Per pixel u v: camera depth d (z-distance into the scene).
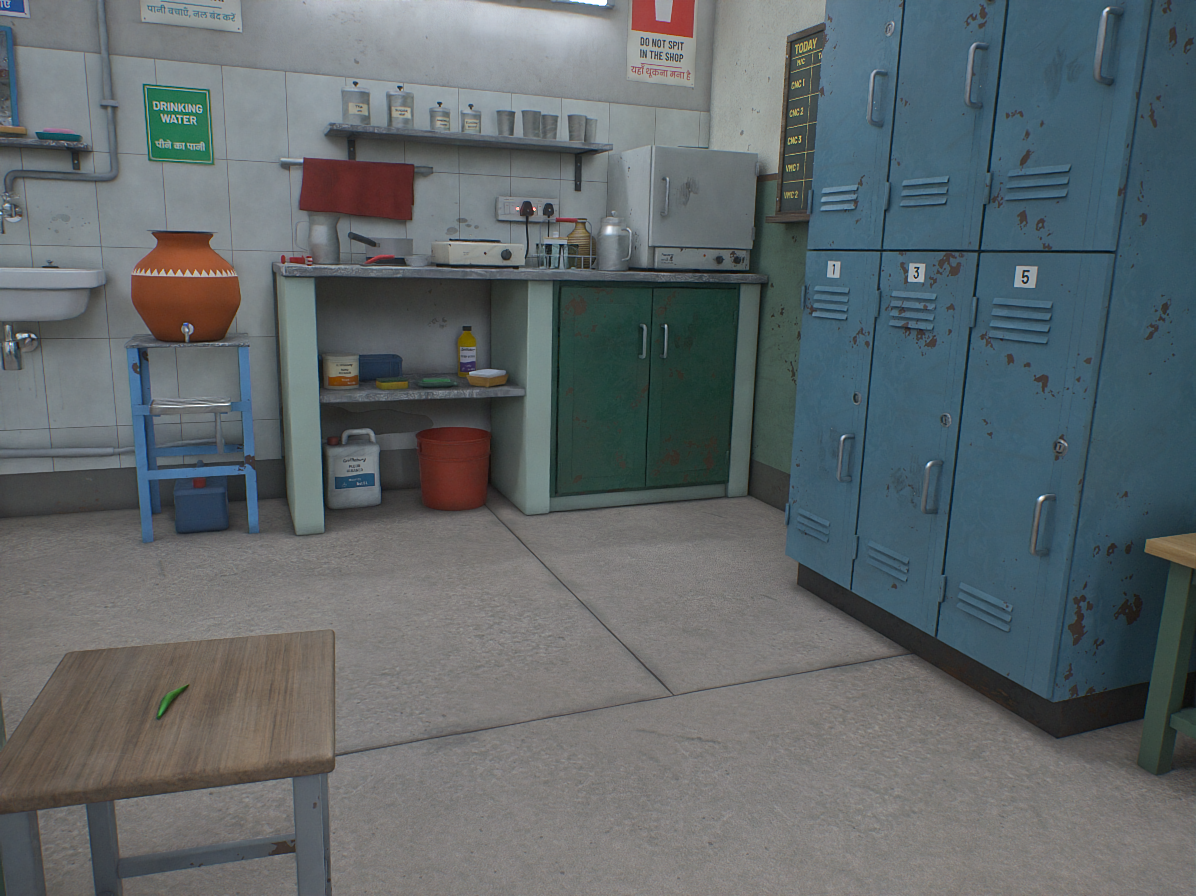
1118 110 1.518
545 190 3.448
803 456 2.422
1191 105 1.546
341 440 3.195
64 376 2.965
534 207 3.403
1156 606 1.788
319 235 2.975
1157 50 1.491
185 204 2.996
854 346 2.198
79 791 0.775
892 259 2.055
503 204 3.356
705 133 3.649
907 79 1.979
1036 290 1.693
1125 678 1.798
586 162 3.486
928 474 1.934
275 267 2.959
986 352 1.813
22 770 0.795
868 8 2.084
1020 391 1.740
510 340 3.230
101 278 2.819
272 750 0.837
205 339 2.749
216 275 2.698
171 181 2.967
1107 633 1.748
